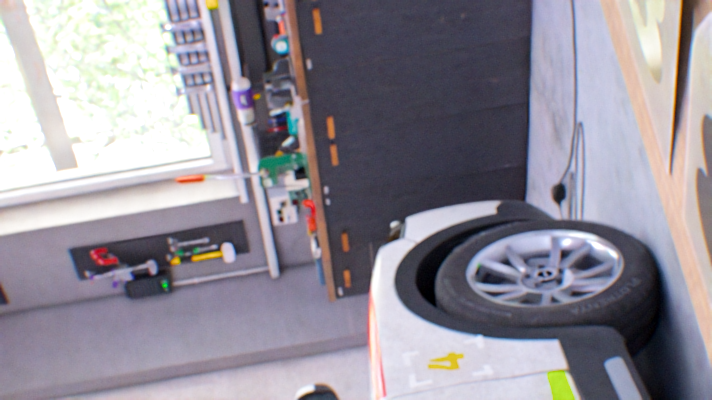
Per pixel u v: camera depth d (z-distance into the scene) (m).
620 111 5.510
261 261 9.273
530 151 7.671
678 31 0.811
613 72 5.519
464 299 5.211
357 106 7.260
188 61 7.912
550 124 6.978
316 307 9.210
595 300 5.109
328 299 9.233
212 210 8.811
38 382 9.048
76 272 9.068
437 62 7.107
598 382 4.731
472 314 5.157
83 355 9.122
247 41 7.565
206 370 9.164
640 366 5.896
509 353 4.902
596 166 6.100
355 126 7.372
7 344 9.180
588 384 4.721
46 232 8.730
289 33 6.809
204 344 9.122
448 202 7.962
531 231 5.552
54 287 9.150
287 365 9.190
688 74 0.844
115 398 9.134
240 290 9.289
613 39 1.012
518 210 5.763
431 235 5.616
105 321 9.226
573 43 6.106
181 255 9.068
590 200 6.338
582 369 4.793
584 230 5.509
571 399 4.668
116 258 8.920
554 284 5.315
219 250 9.088
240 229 8.961
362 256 8.217
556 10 6.389
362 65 7.043
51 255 8.903
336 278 8.339
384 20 6.835
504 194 7.984
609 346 4.918
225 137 8.423
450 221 5.726
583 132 6.248
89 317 9.244
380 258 5.562
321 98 7.176
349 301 9.220
